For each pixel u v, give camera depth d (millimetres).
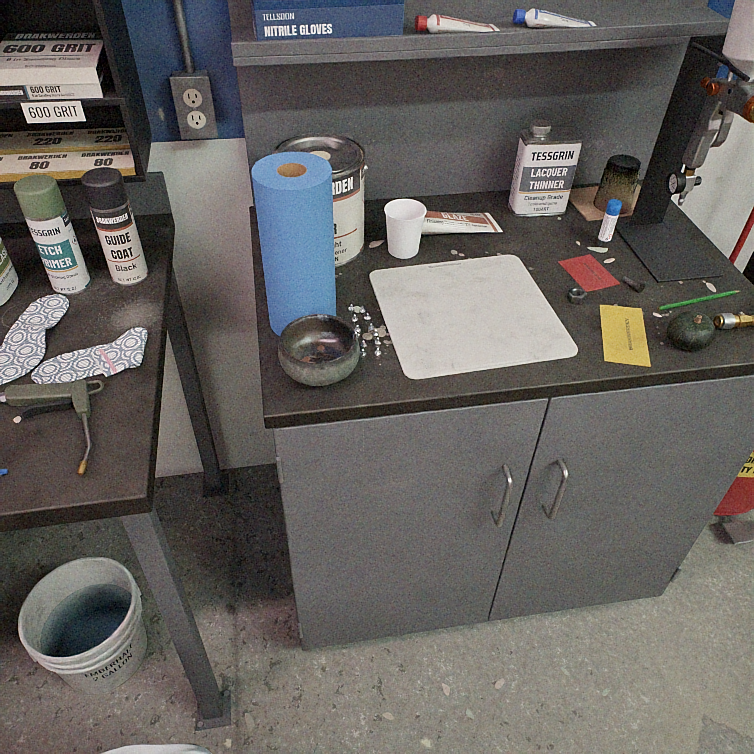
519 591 1551
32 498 900
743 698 1611
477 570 1451
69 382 1029
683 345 1115
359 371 1085
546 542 1416
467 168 1461
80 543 1875
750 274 1437
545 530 1382
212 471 1941
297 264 1026
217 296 1621
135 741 1520
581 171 1514
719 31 1197
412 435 1102
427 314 1185
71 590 1618
